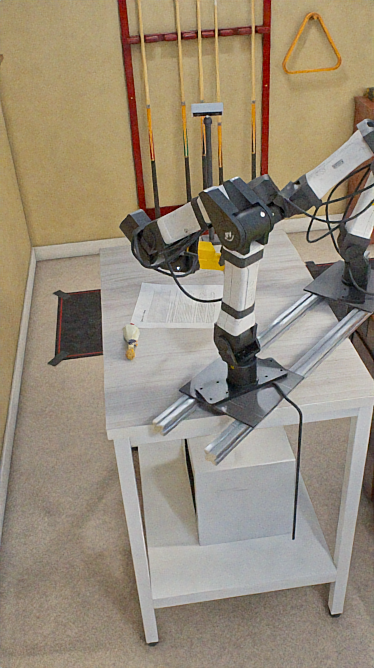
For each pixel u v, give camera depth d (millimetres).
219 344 1323
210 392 1354
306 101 3547
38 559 2108
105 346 1593
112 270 1915
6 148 3345
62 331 3205
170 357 1541
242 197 1171
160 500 1992
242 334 1310
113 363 1534
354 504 1601
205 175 3613
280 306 1700
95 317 3295
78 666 1806
